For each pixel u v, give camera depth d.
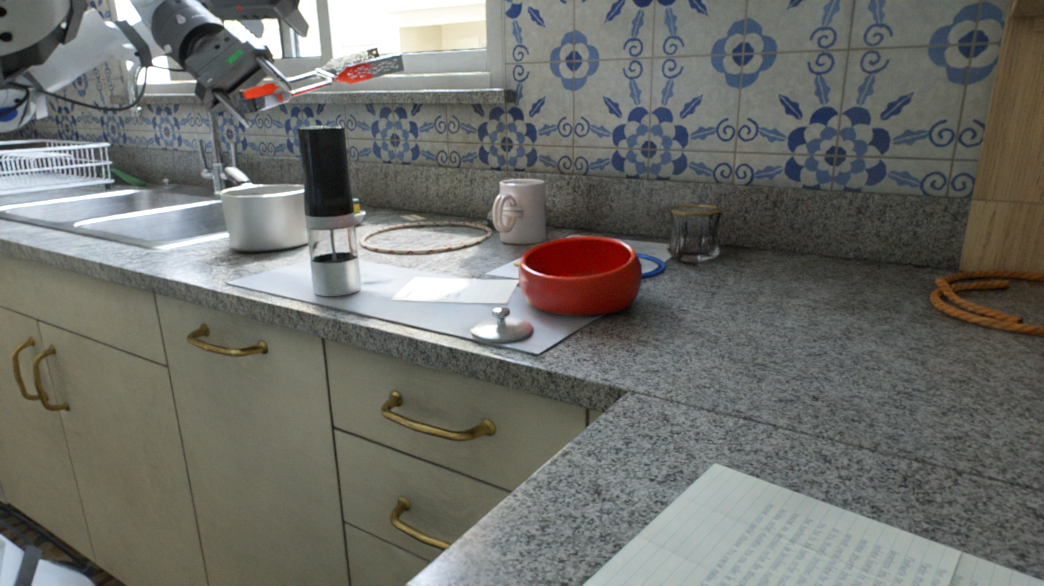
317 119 1.611
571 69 1.217
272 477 1.040
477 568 0.377
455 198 1.414
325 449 0.943
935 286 0.879
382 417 0.856
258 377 0.989
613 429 0.527
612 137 1.208
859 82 0.976
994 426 0.522
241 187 1.193
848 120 0.996
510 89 1.286
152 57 1.043
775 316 0.777
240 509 1.121
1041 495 0.435
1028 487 0.446
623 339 0.714
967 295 0.840
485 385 0.744
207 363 1.058
